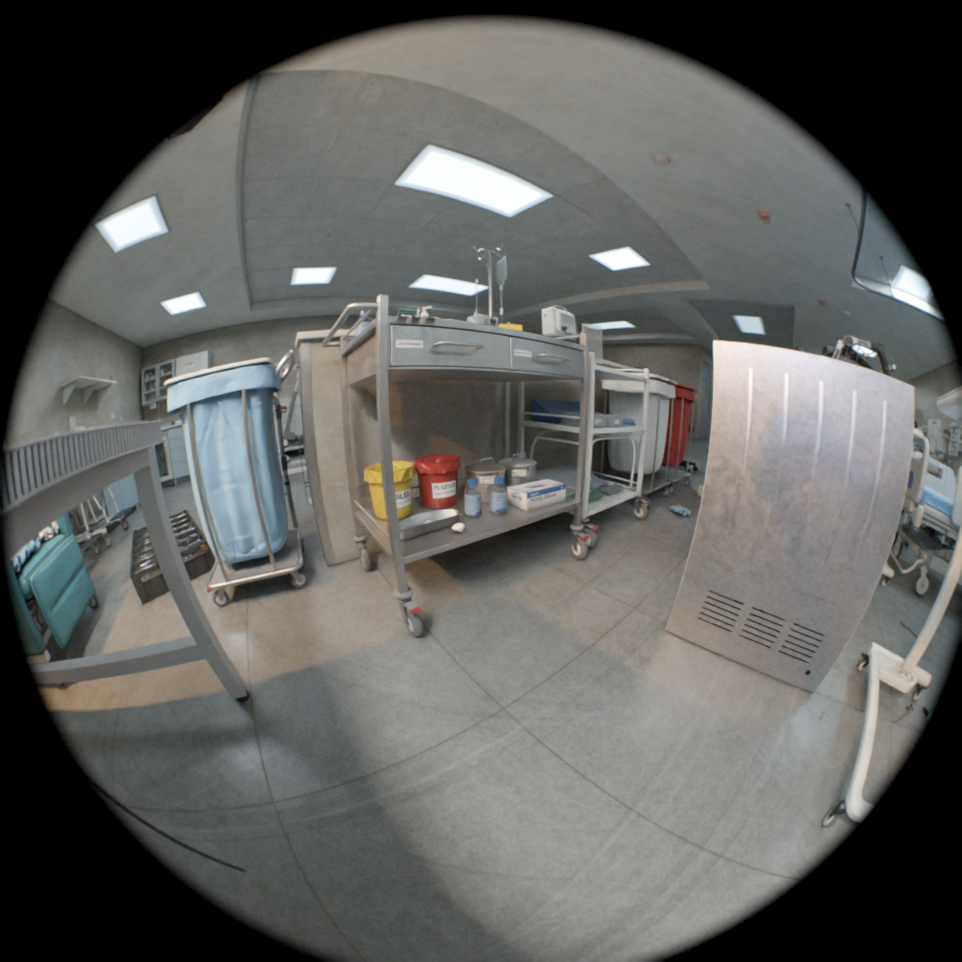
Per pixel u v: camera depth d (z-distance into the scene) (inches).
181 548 39.01
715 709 20.65
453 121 29.72
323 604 39.53
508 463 53.23
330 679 26.94
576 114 22.82
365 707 24.25
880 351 18.41
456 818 14.29
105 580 29.05
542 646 33.48
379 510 43.08
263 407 33.77
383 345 25.69
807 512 18.40
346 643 32.70
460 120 29.52
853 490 13.80
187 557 38.49
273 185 36.20
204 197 22.05
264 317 135.56
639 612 37.88
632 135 25.52
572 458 82.94
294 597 40.23
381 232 84.76
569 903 6.37
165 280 45.64
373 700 25.25
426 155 42.79
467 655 32.32
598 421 53.04
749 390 21.07
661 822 11.46
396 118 25.68
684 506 77.69
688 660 28.07
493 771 18.68
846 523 14.75
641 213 64.71
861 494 13.04
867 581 12.40
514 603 41.69
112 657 10.11
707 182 32.41
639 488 67.86
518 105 22.05
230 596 37.59
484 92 18.05
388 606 40.47
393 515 31.20
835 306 52.61
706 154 22.01
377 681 27.73
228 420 30.32
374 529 40.37
